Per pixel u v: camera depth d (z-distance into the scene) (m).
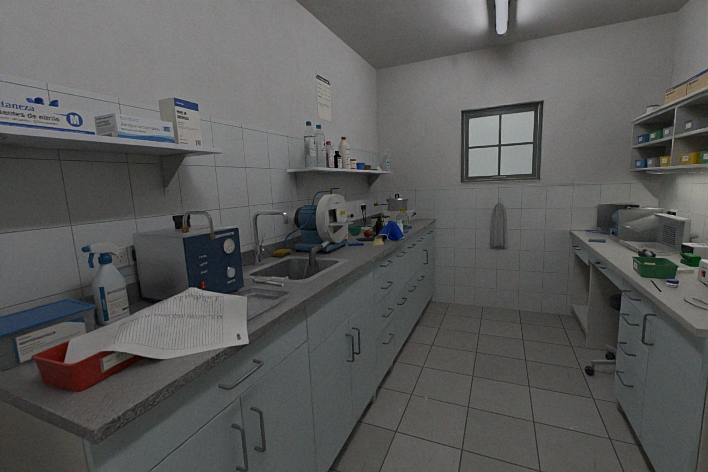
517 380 2.119
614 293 2.351
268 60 1.876
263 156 1.843
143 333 0.775
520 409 1.853
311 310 1.236
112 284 0.999
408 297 2.559
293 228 2.126
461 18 2.433
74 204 1.032
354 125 2.982
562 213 2.961
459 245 3.371
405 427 1.755
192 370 0.732
